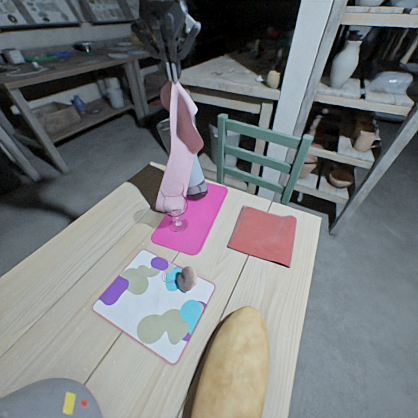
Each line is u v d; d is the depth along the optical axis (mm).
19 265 501
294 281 485
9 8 1674
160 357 376
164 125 530
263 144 1324
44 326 409
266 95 1091
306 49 893
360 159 1147
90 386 347
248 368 319
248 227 593
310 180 1465
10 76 1512
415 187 1935
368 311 1140
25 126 1938
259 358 335
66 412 283
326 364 968
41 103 2165
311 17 824
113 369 363
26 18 1761
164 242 556
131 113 3079
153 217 621
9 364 367
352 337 1049
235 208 654
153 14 334
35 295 451
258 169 1468
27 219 1571
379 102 952
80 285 469
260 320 388
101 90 2614
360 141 1155
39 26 1959
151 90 2894
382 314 1130
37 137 1720
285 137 776
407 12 793
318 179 1995
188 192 645
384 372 952
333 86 1038
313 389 904
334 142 1881
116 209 642
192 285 441
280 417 325
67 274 487
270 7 4536
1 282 471
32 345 387
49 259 514
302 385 913
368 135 1176
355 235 1517
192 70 1339
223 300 452
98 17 2246
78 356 376
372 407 869
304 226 606
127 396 339
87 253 529
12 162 2111
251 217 621
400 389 912
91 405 319
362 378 935
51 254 524
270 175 1411
